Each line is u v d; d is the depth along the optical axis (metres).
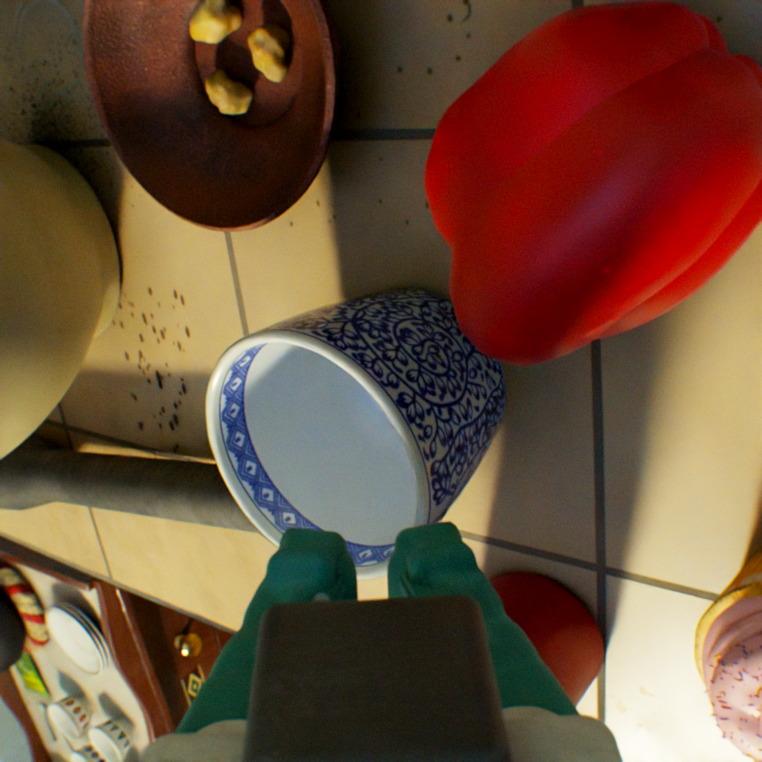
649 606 0.317
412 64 0.284
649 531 0.305
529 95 0.199
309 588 0.200
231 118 0.328
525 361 0.226
